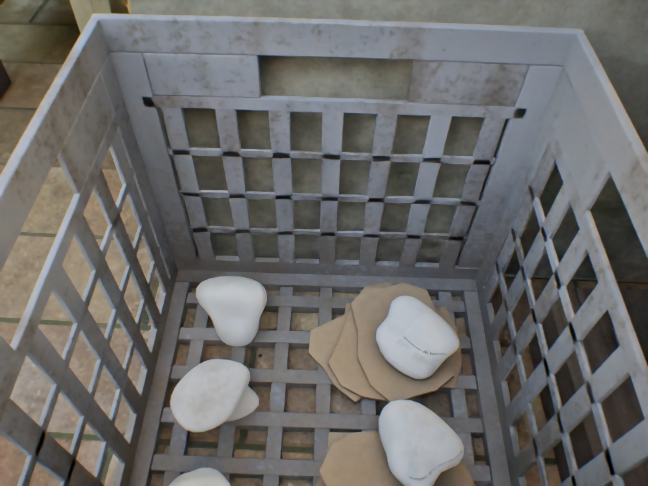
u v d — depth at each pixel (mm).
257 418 486
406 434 414
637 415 432
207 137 468
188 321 562
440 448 410
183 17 363
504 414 476
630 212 289
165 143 448
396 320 496
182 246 554
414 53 376
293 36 368
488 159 450
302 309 564
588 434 423
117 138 402
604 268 315
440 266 568
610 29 373
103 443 398
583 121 346
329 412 492
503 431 477
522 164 453
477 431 481
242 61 385
